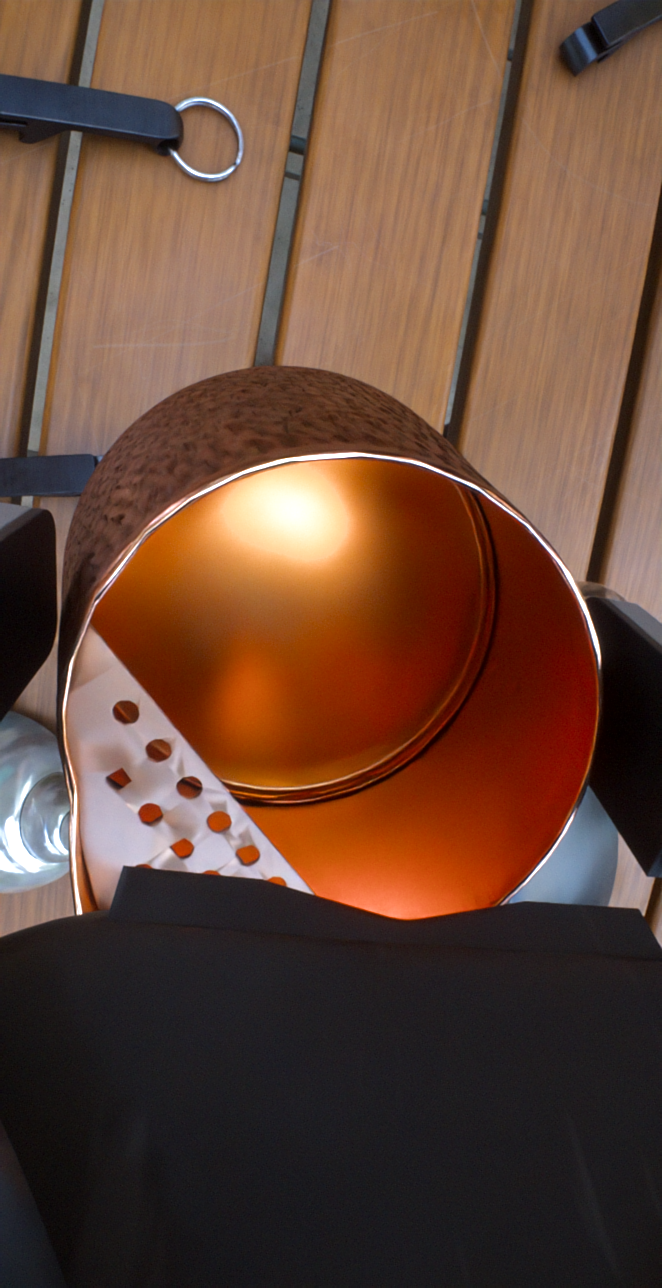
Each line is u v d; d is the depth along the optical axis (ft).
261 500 0.494
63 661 0.208
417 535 0.517
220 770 0.550
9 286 0.625
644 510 0.817
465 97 0.685
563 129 0.714
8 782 0.615
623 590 0.829
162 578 0.500
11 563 0.237
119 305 0.650
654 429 0.801
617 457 0.821
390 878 0.335
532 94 0.700
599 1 0.697
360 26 0.650
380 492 0.504
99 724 0.220
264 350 2.935
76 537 0.351
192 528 0.493
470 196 0.705
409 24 0.660
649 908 0.956
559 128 0.712
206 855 0.239
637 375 0.799
